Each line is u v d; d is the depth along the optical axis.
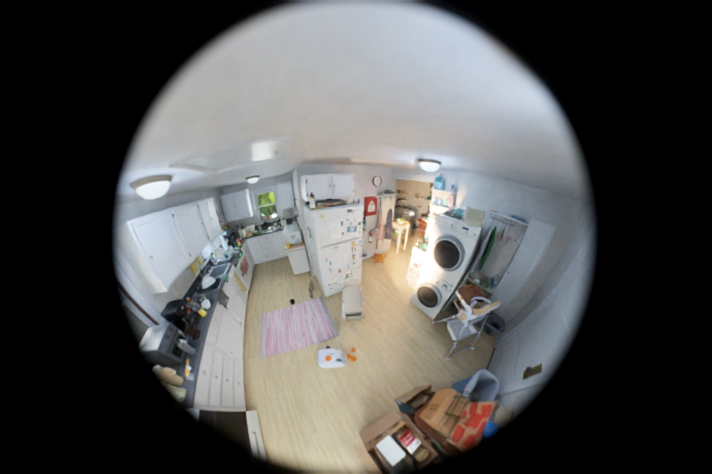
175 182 0.413
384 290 2.415
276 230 3.015
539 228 0.563
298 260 2.625
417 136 0.591
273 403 0.504
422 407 0.397
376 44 0.076
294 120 0.392
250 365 0.840
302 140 0.685
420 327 1.569
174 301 0.401
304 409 0.536
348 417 0.506
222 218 2.211
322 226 1.642
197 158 0.315
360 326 1.708
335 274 2.058
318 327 1.654
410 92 0.218
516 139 0.192
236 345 0.871
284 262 3.234
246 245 2.565
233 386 0.405
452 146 0.598
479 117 0.210
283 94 0.205
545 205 0.481
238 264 1.870
